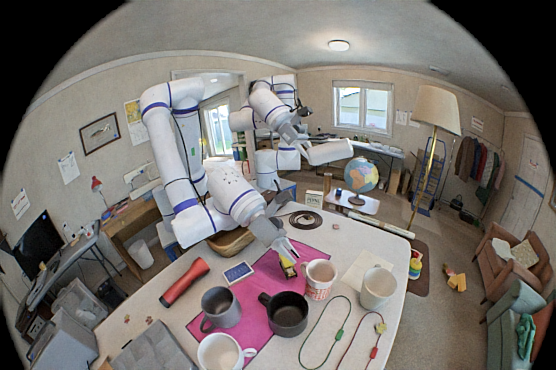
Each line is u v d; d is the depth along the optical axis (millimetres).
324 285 376
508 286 463
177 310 425
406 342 831
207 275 529
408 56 857
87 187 950
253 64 1815
